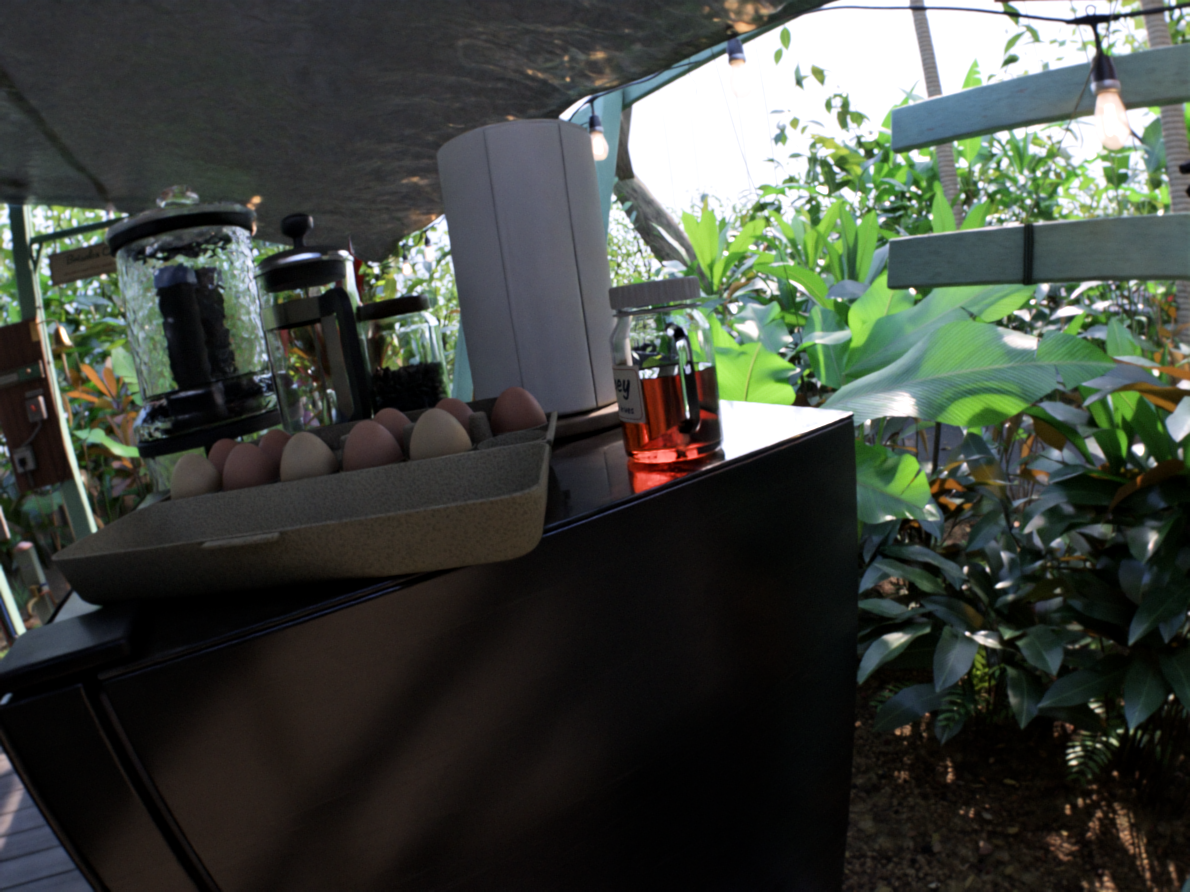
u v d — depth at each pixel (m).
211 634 0.231
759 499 0.410
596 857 0.366
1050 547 1.569
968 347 1.131
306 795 0.254
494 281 0.511
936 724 1.444
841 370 2.162
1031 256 0.812
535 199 0.492
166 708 0.215
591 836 0.361
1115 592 1.051
